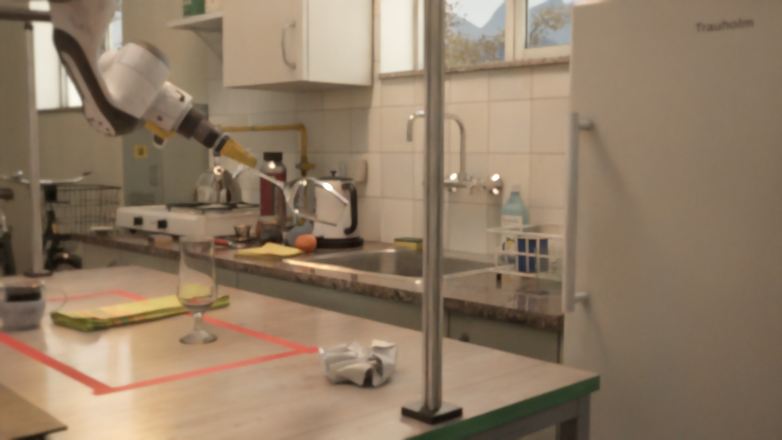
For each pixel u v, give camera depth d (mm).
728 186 1235
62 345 1457
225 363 1338
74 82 1361
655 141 1315
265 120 3125
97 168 4169
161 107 1540
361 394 1170
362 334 1554
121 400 1138
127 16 3851
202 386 1207
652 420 1347
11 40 4887
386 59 2675
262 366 1320
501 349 1651
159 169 3273
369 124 2714
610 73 1365
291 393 1174
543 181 2235
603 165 1384
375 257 2458
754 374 1224
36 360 1353
